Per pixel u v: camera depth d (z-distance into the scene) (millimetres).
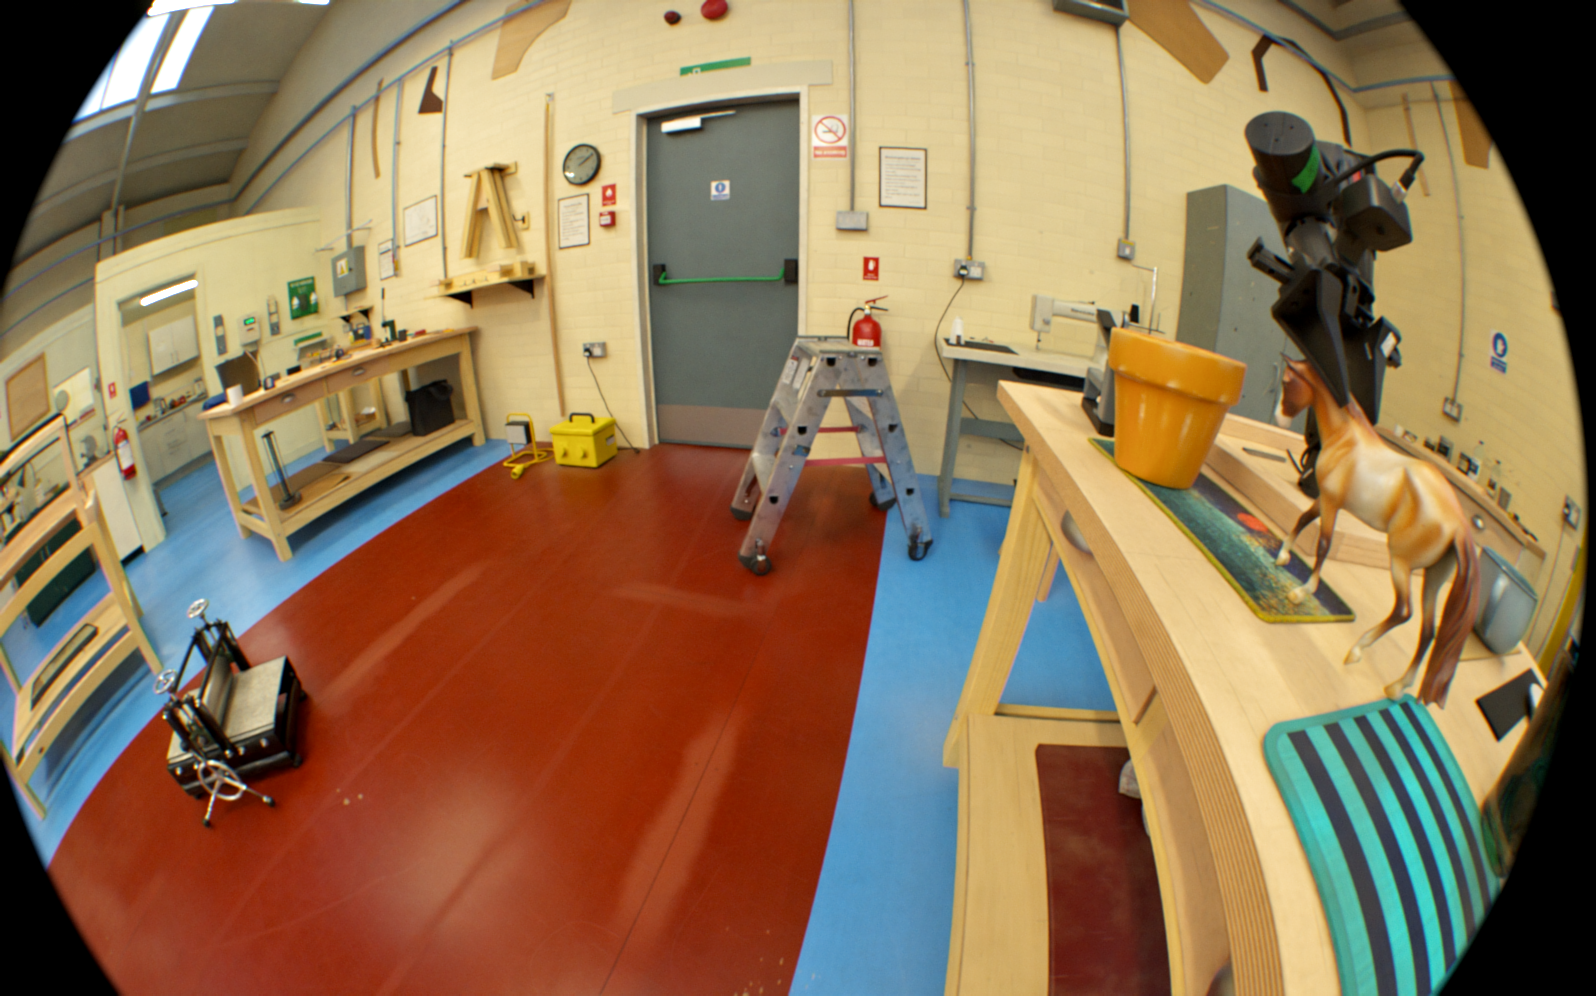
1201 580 248
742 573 1809
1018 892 599
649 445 3020
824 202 2157
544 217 2442
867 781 1039
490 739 1083
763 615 1594
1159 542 293
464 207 2543
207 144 1789
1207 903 147
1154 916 487
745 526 2126
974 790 793
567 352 2868
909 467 1738
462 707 1164
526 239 2576
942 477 2470
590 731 1148
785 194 2263
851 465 2758
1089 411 587
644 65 1943
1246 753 133
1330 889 60
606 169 2285
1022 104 1658
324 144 2420
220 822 566
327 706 1058
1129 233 1800
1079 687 1249
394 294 2980
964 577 1779
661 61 1919
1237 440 582
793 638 1495
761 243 2415
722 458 2852
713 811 968
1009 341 2239
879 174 2022
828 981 630
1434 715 89
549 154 2288
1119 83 1419
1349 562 252
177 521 2124
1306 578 233
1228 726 148
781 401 1889
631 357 2785
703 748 1124
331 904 557
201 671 991
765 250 2428
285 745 810
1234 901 93
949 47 1602
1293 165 141
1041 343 2196
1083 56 1409
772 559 1895
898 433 1672
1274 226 1199
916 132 1878
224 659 821
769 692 1296
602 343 2745
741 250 2456
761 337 2656
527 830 873
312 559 1782
